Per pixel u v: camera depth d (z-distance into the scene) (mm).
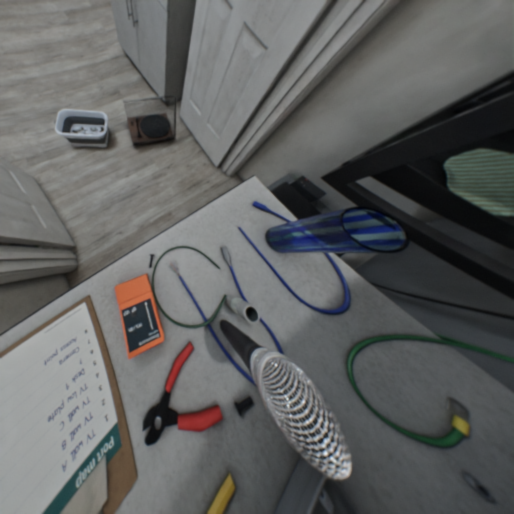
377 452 268
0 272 600
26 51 1775
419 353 306
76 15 2019
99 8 2092
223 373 273
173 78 1459
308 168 942
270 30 729
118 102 1653
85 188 1304
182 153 1478
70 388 258
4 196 819
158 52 1332
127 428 249
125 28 1602
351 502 254
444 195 329
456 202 327
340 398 279
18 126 1471
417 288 501
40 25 1910
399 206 780
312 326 304
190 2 1143
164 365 272
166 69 1361
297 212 642
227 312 301
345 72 708
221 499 238
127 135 1516
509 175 361
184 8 1144
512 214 340
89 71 1768
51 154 1397
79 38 1912
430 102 630
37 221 905
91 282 306
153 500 239
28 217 856
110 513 233
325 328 305
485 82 580
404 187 349
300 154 939
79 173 1349
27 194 1016
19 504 235
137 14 1364
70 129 1434
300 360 287
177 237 344
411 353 305
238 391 269
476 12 559
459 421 283
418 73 623
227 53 917
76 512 230
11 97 1571
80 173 1350
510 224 314
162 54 1301
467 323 413
